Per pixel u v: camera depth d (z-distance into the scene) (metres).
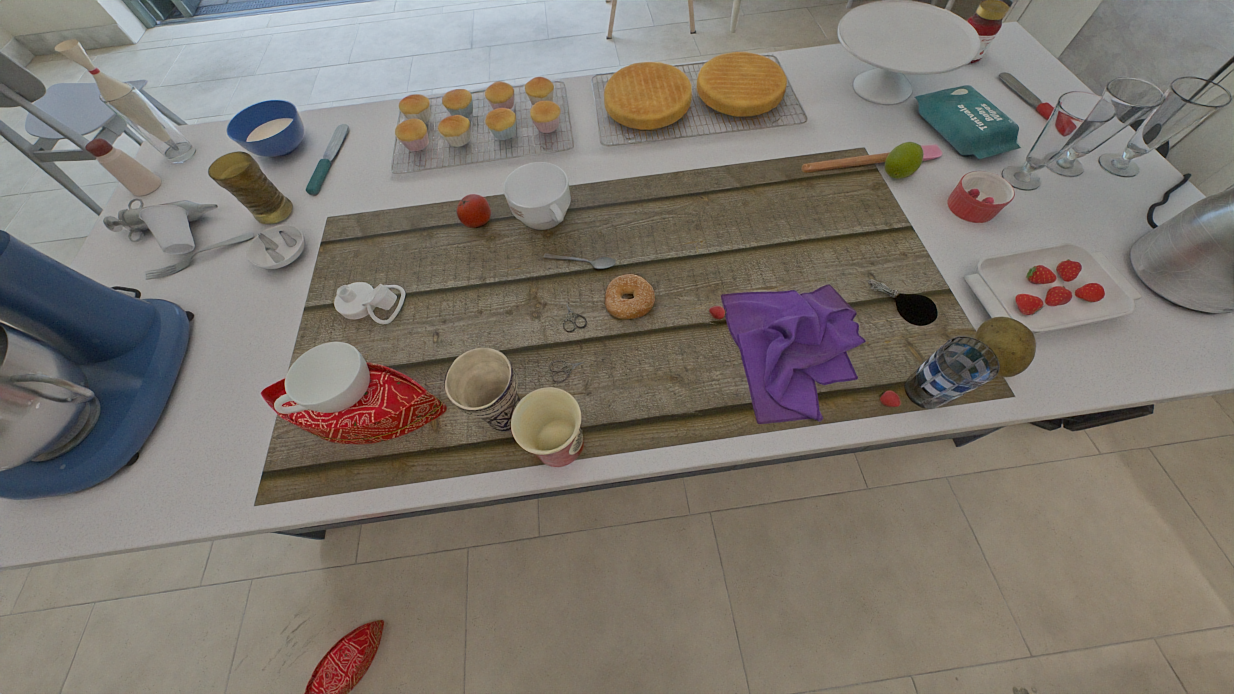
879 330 0.732
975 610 1.304
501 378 0.646
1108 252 0.786
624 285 0.771
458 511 1.505
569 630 1.327
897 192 0.878
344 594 1.401
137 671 1.328
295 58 2.928
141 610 1.406
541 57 2.798
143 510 0.648
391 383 0.667
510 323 0.773
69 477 0.643
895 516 1.435
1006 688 1.215
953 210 0.842
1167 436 1.514
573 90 1.090
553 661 1.292
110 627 1.388
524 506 1.503
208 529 0.631
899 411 0.666
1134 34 1.824
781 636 1.295
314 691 1.242
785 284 0.785
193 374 0.754
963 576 1.346
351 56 2.908
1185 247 0.686
